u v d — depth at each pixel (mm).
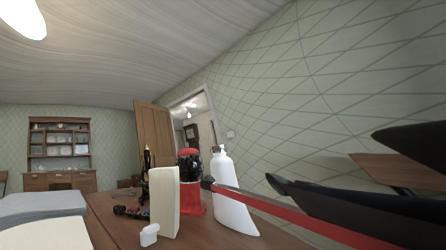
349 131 907
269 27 1152
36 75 1509
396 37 887
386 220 91
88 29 1002
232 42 1271
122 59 1480
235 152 1271
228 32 1168
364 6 949
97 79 1901
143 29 1038
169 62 1520
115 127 3086
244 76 1208
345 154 913
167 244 251
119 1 847
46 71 1478
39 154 2036
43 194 672
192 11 960
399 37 883
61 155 2234
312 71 987
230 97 1303
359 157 856
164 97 2506
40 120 2153
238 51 1266
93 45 1193
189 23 1026
